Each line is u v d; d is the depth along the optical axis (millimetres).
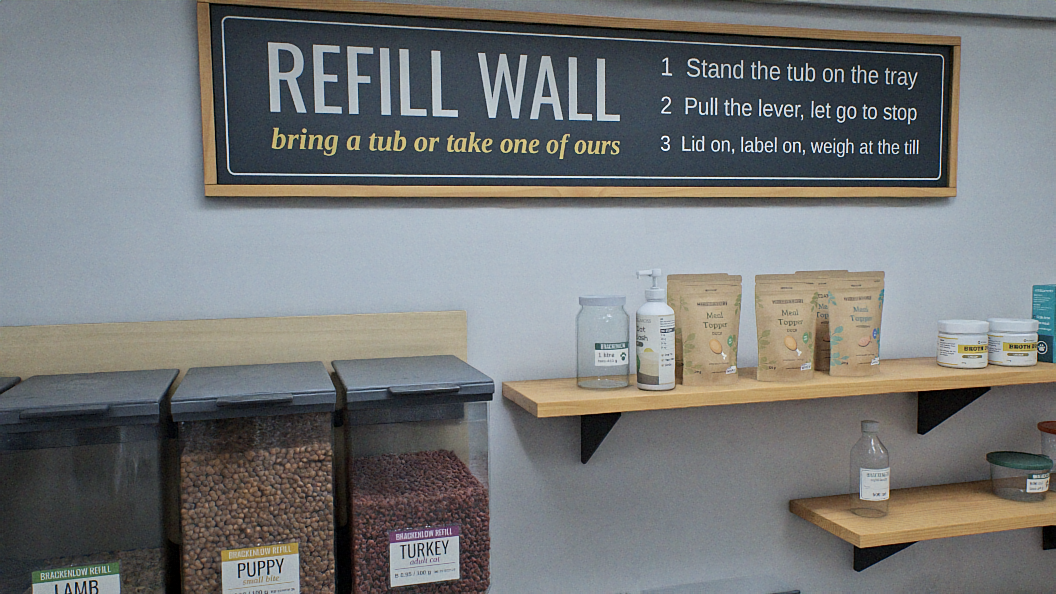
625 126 1701
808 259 1857
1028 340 1786
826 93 1819
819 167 1826
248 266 1544
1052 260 2035
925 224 1932
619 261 1738
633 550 1789
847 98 1833
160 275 1505
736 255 1809
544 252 1694
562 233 1701
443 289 1643
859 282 1714
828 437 1900
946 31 1913
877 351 1723
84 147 1460
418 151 1593
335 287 1588
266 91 1514
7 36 1419
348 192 1556
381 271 1609
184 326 1501
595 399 1491
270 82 1515
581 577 1761
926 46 1878
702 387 1590
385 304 1615
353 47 1549
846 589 1939
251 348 1534
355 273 1596
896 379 1658
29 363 1439
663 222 1759
